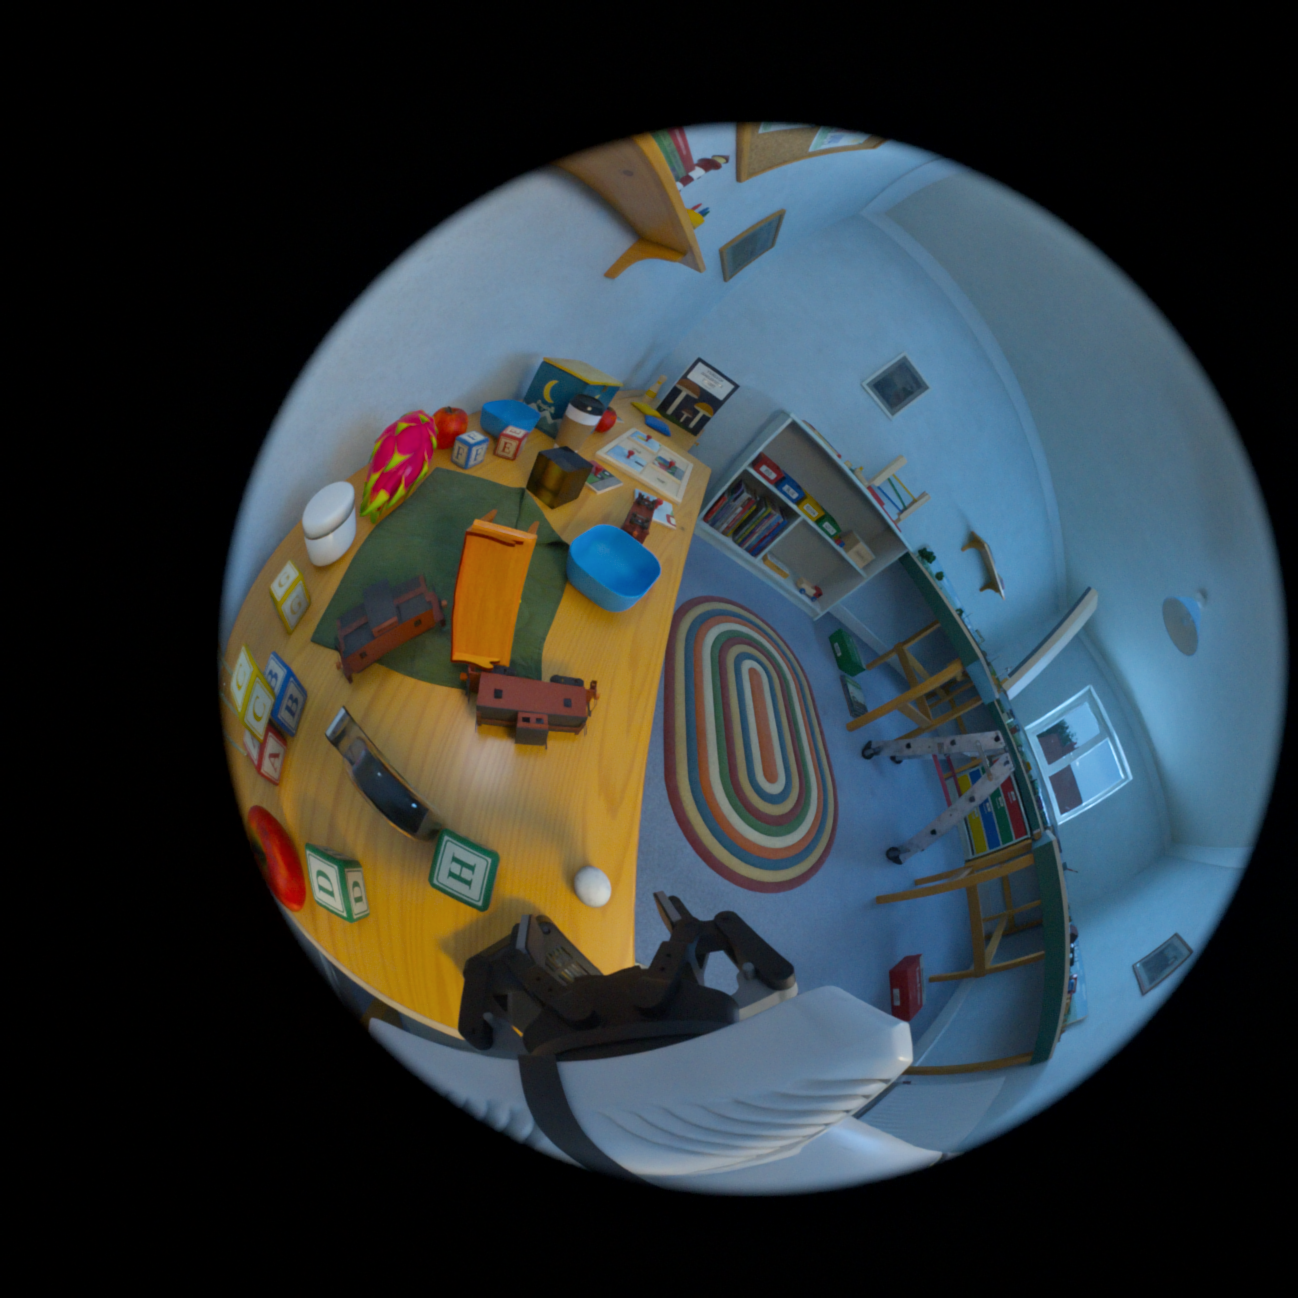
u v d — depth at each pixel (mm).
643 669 308
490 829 134
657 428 837
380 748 91
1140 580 806
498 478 265
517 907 115
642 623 339
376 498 97
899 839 1459
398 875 60
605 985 61
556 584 274
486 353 182
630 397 926
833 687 1826
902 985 721
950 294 558
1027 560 2040
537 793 174
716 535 1636
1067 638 1124
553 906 133
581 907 146
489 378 243
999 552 2017
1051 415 822
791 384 1225
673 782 796
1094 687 1886
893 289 655
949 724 3301
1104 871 983
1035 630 2720
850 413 1343
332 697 62
